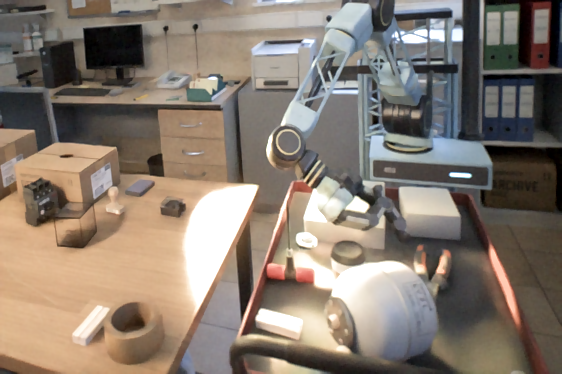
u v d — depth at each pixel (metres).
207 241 1.105
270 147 1.024
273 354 0.612
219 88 2.780
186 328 0.834
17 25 4.004
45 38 3.859
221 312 2.079
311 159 1.000
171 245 1.105
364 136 1.707
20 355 0.811
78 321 0.881
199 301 0.901
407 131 1.496
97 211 1.315
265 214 2.888
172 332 0.828
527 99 2.354
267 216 2.862
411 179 1.462
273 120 2.730
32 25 3.806
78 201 1.318
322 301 0.891
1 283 1.024
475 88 1.525
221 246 1.079
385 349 0.681
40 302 0.947
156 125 3.542
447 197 1.112
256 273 2.325
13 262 1.102
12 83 3.794
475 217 1.097
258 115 2.762
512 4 2.307
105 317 0.812
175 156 2.798
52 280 1.016
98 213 1.302
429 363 0.728
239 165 2.929
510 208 2.475
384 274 0.736
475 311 0.823
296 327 0.810
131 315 0.848
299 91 1.070
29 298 0.963
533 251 2.257
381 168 1.496
